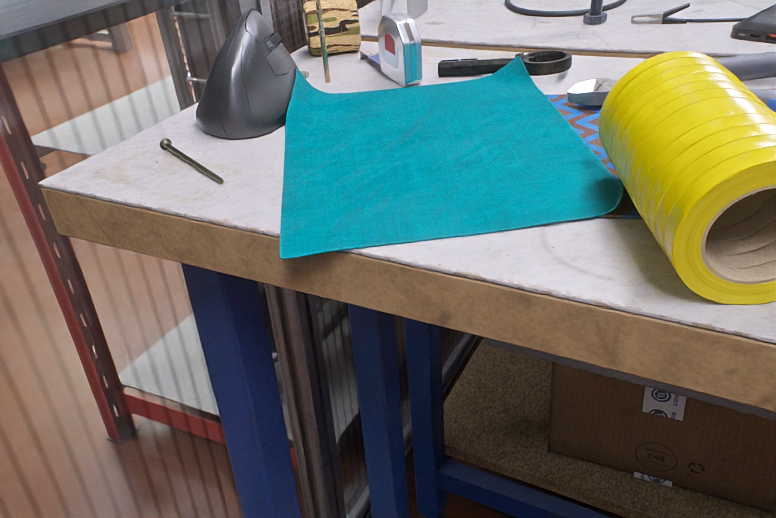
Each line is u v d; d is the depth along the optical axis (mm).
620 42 672
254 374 609
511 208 420
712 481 1053
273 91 552
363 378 874
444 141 514
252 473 666
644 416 1039
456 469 1164
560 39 696
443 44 728
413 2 782
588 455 1120
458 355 1513
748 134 316
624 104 395
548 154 478
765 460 1001
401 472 973
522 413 1227
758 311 332
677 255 322
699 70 380
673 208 320
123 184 490
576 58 646
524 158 476
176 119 587
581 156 471
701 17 711
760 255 342
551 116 532
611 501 1073
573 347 366
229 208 452
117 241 494
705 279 329
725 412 985
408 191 453
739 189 303
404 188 457
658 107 367
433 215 424
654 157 346
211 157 520
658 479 1088
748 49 624
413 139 521
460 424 1214
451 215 423
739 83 375
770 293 333
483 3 830
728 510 1055
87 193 482
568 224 407
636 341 347
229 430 647
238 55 533
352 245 402
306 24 683
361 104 588
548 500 1106
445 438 1190
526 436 1184
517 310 370
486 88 598
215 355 599
